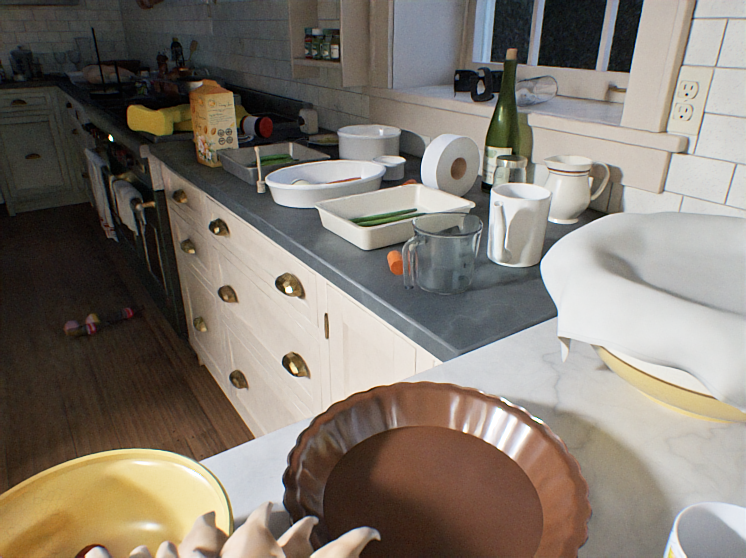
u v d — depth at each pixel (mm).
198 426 1944
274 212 1204
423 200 1217
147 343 2445
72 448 1846
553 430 563
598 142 1159
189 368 2269
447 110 1502
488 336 730
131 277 3074
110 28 4470
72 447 1850
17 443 1868
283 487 495
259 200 1284
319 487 480
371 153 1564
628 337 491
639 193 1127
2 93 3751
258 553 205
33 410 2026
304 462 478
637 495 486
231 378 1706
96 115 2505
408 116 1668
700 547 388
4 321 2627
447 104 1493
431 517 457
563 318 555
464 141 1247
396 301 822
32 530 391
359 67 1759
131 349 2401
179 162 1630
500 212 854
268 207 1236
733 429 564
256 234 1288
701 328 455
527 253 919
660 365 485
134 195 2023
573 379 643
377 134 1712
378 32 1690
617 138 1106
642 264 615
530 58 1614
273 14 2271
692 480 501
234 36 2662
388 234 1004
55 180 4124
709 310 469
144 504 425
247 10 2470
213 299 1763
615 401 605
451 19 1751
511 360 679
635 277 579
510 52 1209
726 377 445
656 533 450
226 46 2776
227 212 1429
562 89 1545
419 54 1732
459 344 712
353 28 1699
